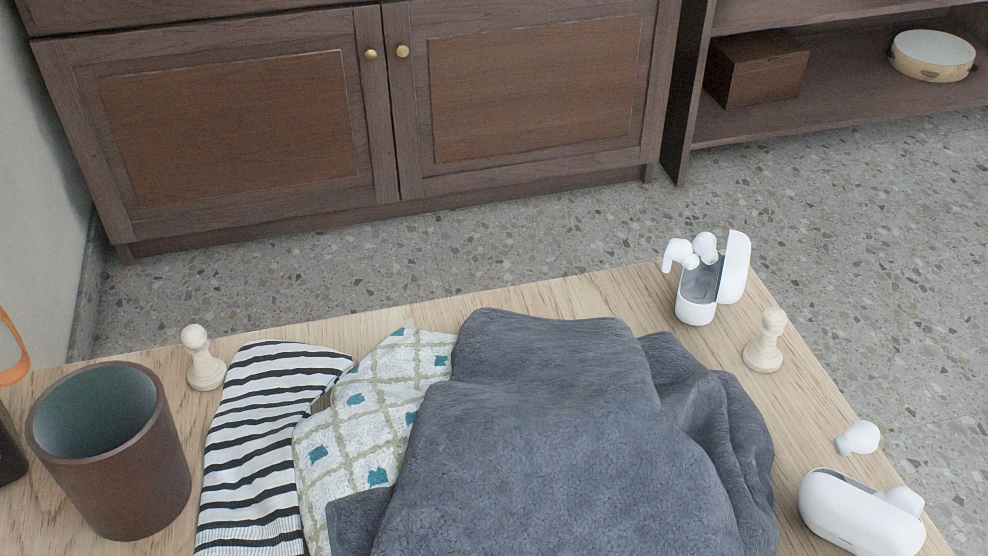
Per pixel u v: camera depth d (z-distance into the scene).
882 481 0.524
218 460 0.531
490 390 0.522
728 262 0.591
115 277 1.783
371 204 1.835
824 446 0.544
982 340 1.635
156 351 0.609
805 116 2.010
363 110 1.688
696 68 1.796
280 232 1.873
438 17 1.590
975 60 2.205
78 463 0.436
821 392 0.577
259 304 1.720
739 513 0.466
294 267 1.803
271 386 0.567
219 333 1.661
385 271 1.792
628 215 1.928
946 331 1.653
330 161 1.741
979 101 2.061
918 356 1.605
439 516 0.442
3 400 0.576
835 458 0.537
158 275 1.787
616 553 0.451
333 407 0.522
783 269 1.789
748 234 1.875
